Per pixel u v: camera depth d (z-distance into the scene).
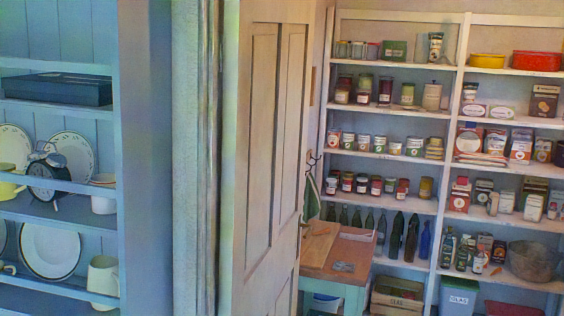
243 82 1.317
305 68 2.013
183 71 1.190
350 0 3.246
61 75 1.189
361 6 3.236
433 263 3.164
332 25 3.018
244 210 1.450
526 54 2.796
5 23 1.287
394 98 3.310
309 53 2.035
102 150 1.293
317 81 2.999
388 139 3.383
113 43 0.979
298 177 2.129
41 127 1.330
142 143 1.105
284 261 2.033
